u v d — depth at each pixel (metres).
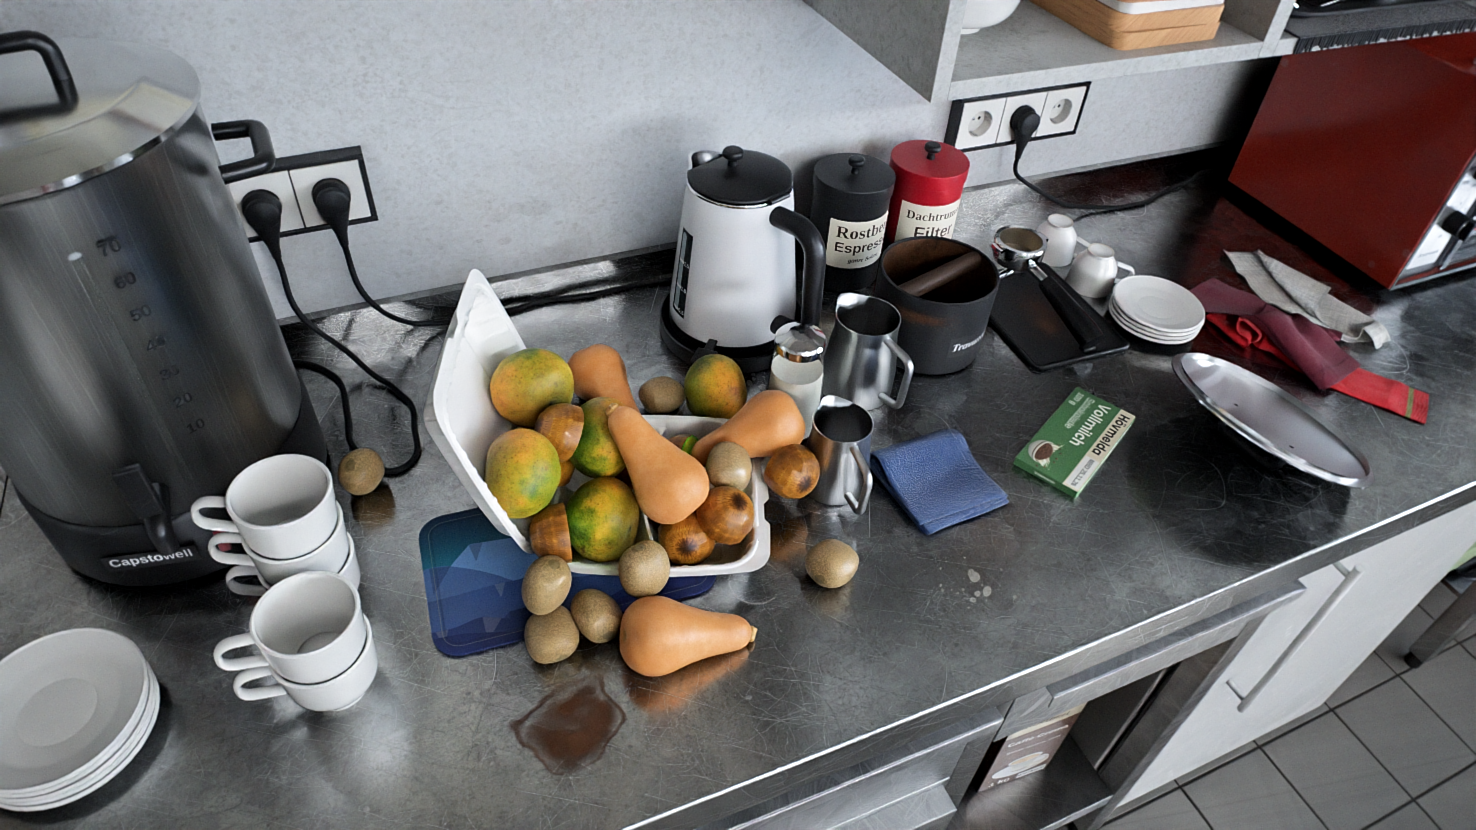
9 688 0.723
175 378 0.724
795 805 0.814
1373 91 1.238
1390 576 1.326
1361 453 1.022
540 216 1.127
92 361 0.672
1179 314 1.196
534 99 1.026
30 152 0.588
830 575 0.859
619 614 0.809
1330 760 1.734
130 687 0.727
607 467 0.866
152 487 0.719
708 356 1.008
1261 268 1.333
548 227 1.142
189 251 0.694
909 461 0.986
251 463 0.825
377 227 1.051
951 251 1.150
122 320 0.669
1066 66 0.906
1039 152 1.392
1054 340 1.174
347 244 1.009
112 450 0.726
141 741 0.719
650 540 0.814
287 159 0.951
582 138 1.081
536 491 0.791
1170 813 1.648
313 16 0.880
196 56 0.861
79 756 0.685
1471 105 1.126
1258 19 0.992
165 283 0.683
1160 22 0.947
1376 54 1.222
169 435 0.745
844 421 0.965
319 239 1.032
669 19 1.027
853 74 1.170
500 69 0.988
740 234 1.000
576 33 0.995
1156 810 1.651
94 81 0.654
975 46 0.930
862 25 0.946
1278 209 1.422
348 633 0.700
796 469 0.896
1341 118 1.291
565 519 0.810
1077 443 1.031
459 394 0.821
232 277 0.750
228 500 0.726
